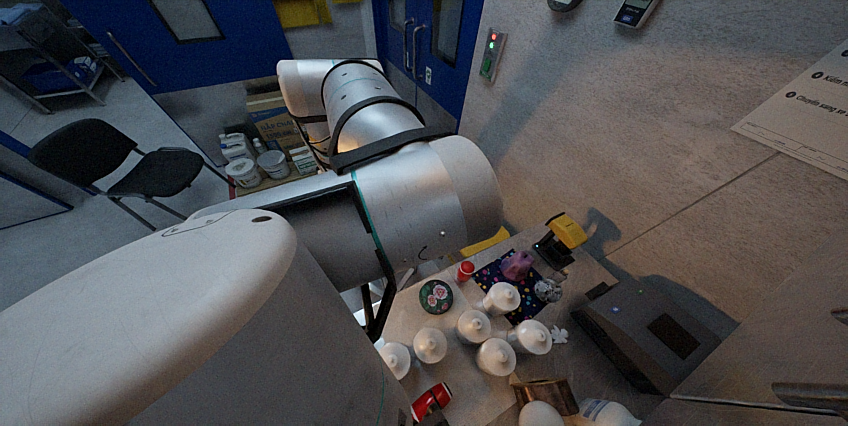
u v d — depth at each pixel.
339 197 0.152
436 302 0.775
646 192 0.741
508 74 1.021
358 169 0.167
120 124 2.847
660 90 0.624
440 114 1.735
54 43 3.241
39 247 1.833
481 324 0.641
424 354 0.617
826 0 0.403
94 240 1.882
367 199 0.151
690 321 0.644
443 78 1.536
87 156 1.569
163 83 1.773
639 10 0.585
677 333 0.619
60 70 2.929
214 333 0.059
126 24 1.495
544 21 0.811
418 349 0.626
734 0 0.479
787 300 0.298
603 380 0.684
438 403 0.602
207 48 1.739
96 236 1.905
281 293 0.076
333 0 1.857
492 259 0.912
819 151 0.460
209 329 0.058
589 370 0.698
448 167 0.159
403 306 0.796
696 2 0.520
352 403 0.104
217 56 1.796
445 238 0.163
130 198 2.153
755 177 0.542
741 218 0.585
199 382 0.057
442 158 0.163
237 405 0.064
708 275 0.685
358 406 0.108
